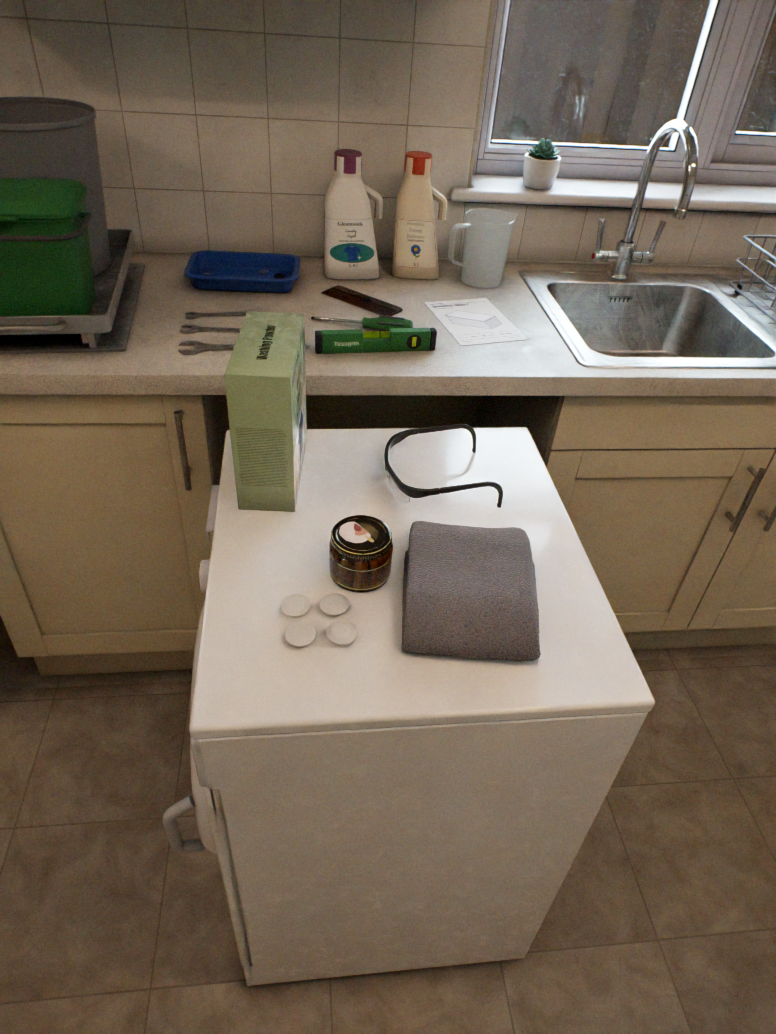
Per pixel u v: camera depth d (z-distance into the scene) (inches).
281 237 65.40
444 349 53.52
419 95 59.16
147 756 65.22
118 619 64.14
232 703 31.08
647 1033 50.97
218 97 57.73
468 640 32.94
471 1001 51.81
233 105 58.21
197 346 51.03
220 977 51.98
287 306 57.74
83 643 65.29
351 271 62.33
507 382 51.12
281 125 59.51
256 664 32.77
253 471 39.43
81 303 48.38
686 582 68.70
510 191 64.29
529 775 35.48
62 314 48.22
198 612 64.25
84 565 59.57
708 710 73.20
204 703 31.00
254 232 64.86
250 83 57.34
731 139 69.57
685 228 68.88
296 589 36.58
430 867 41.22
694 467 59.34
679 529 64.29
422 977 52.80
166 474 54.51
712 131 68.18
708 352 65.98
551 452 56.73
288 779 33.33
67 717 67.83
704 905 58.11
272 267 63.22
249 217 63.97
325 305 58.36
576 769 35.58
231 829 35.85
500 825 38.69
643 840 62.04
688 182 54.64
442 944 49.57
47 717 67.69
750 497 59.98
